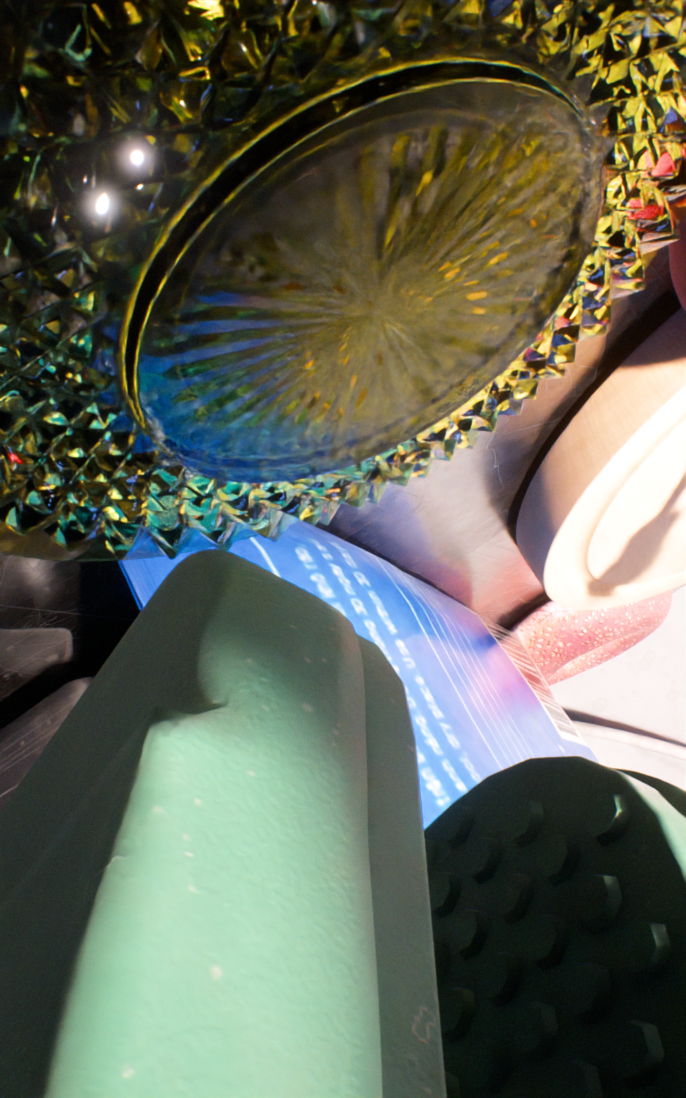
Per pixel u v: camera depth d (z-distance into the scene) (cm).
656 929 5.1
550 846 6.0
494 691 31.2
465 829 7.0
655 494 35.1
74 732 5.8
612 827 5.7
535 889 6.1
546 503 34.0
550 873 5.9
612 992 5.2
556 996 5.5
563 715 39.8
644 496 34.8
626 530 36.8
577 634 45.5
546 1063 5.3
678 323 29.4
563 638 45.6
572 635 45.5
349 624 5.0
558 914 5.8
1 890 5.5
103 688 5.7
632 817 5.7
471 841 6.9
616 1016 5.1
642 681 57.8
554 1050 5.3
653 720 57.0
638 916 5.3
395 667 25.9
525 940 5.9
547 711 36.6
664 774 56.1
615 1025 5.1
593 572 39.0
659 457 32.5
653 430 30.5
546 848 6.1
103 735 5.1
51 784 5.6
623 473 32.8
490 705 29.6
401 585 29.4
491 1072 5.6
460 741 25.7
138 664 5.2
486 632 37.2
